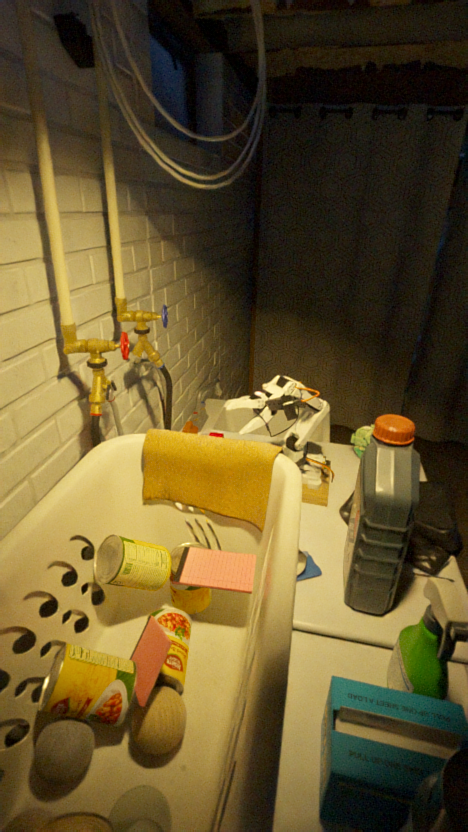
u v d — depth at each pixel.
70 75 0.790
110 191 0.884
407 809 0.457
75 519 0.621
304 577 0.834
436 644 0.539
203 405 1.720
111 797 0.495
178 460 0.718
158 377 1.428
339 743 0.481
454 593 0.516
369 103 2.340
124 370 1.155
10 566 0.497
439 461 3.022
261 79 1.071
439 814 0.325
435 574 0.847
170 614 0.633
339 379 3.165
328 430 1.675
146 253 1.215
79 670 0.513
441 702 0.522
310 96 2.489
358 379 3.116
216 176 1.036
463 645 0.720
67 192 0.819
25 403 0.764
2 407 0.708
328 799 0.486
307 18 1.575
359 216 2.621
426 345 2.921
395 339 2.956
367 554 0.705
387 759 0.468
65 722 0.505
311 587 0.825
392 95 2.408
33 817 0.429
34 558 0.537
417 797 0.386
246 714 0.383
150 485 0.753
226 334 2.440
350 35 1.593
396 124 2.392
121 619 0.705
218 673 0.627
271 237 2.814
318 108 2.402
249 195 2.687
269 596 0.453
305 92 2.486
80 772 0.493
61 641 0.591
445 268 2.678
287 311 2.976
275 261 2.884
